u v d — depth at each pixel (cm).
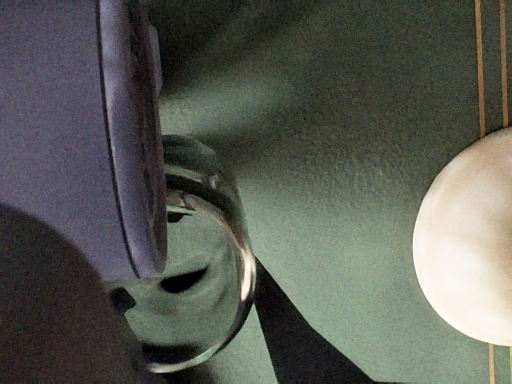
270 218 24.0
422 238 24.1
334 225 24.3
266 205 23.9
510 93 23.6
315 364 13.2
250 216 24.0
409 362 25.8
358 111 23.4
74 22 7.5
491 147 23.4
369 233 24.4
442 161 24.0
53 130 7.4
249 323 24.9
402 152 23.8
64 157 7.5
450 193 23.5
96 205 7.7
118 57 7.4
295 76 22.9
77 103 7.4
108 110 7.4
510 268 21.0
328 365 13.0
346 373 12.7
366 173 23.9
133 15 10.0
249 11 22.3
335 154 23.7
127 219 7.9
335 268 24.7
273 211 24.0
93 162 7.5
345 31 22.7
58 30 7.5
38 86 7.4
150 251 8.3
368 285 24.9
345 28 22.7
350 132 23.5
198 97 22.9
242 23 22.4
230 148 23.3
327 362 13.1
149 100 11.4
